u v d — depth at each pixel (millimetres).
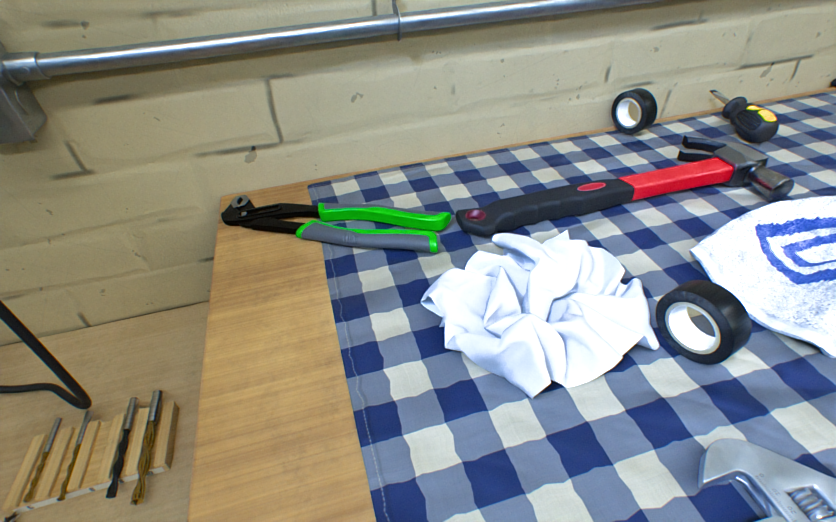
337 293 391
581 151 570
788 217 391
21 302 546
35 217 492
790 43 630
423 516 250
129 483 427
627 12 538
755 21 594
